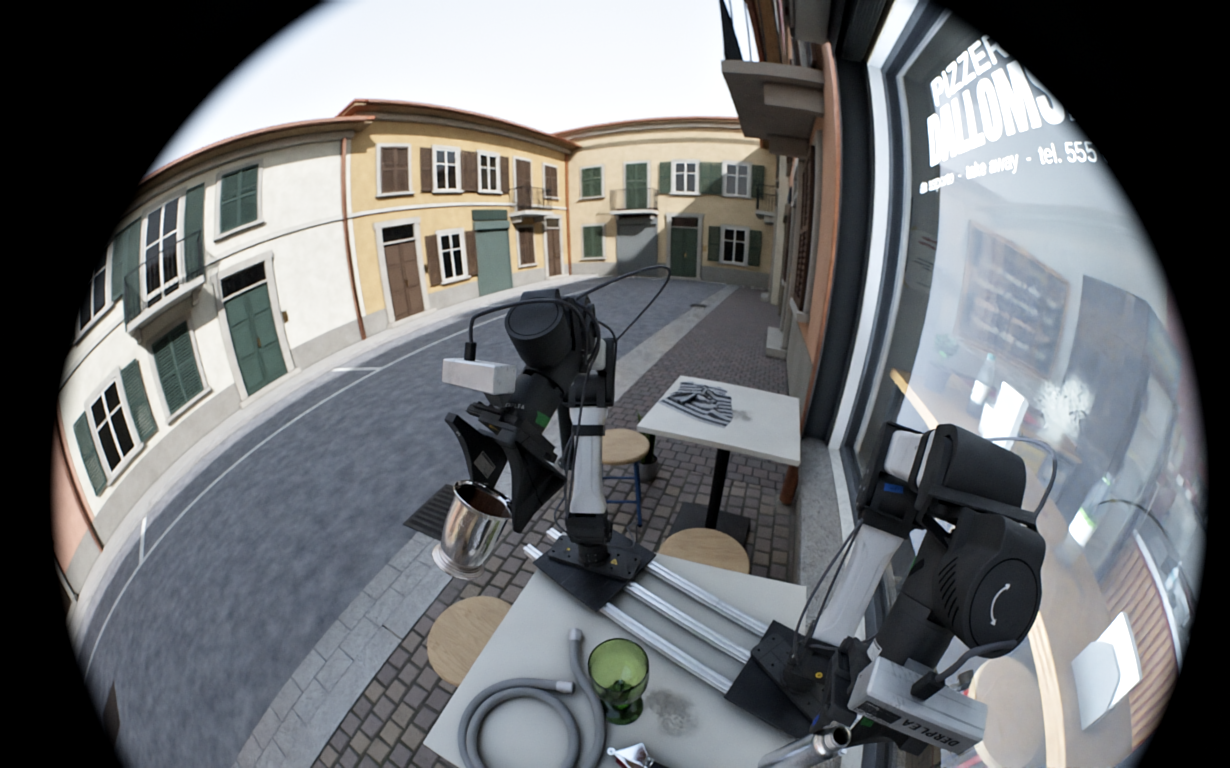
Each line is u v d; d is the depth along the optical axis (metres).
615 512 2.078
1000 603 0.106
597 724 0.512
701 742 0.497
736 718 0.526
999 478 0.151
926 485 0.199
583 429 0.644
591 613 0.710
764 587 0.752
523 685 0.566
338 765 0.824
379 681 1.183
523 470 0.337
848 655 0.234
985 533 0.128
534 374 0.362
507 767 0.453
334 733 0.934
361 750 0.911
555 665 0.615
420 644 1.362
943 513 0.177
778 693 0.533
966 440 0.166
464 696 0.549
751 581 0.767
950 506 0.186
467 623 0.988
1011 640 0.097
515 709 0.540
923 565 0.188
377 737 0.980
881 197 0.799
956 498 0.159
